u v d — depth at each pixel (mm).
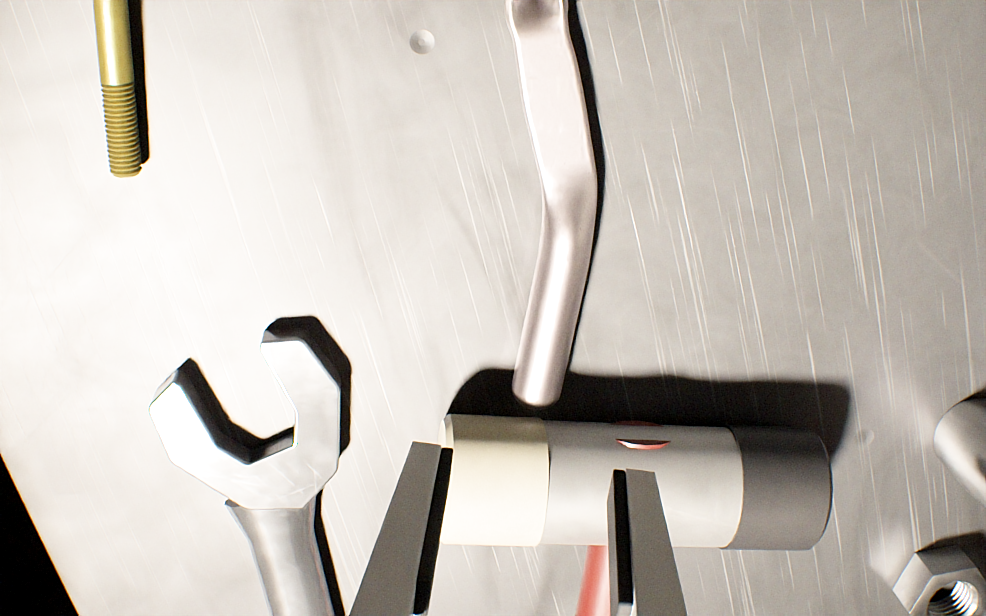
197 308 358
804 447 368
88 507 378
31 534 1372
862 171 368
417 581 153
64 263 348
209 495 381
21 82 328
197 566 390
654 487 177
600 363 381
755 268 375
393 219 356
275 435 376
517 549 402
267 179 347
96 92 332
